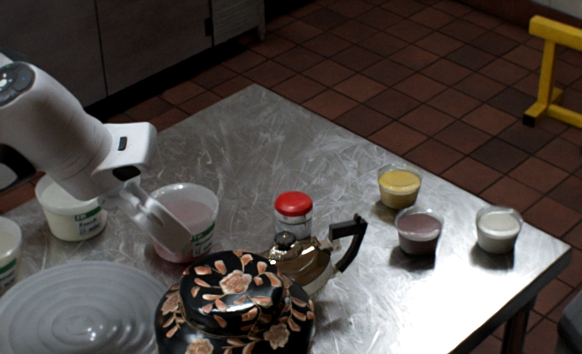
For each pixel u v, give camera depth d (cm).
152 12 347.9
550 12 399.7
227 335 115.9
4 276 152.7
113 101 372.8
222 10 372.7
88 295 144.5
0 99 108.8
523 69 386.0
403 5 431.3
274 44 405.0
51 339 137.3
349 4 432.7
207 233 158.6
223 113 195.9
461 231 165.5
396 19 420.8
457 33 410.2
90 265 149.8
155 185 177.5
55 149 113.0
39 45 319.1
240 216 170.0
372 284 155.7
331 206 171.7
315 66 390.2
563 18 396.3
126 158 116.2
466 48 399.9
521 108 363.4
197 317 116.0
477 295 153.0
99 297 144.1
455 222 167.4
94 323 139.8
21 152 113.7
